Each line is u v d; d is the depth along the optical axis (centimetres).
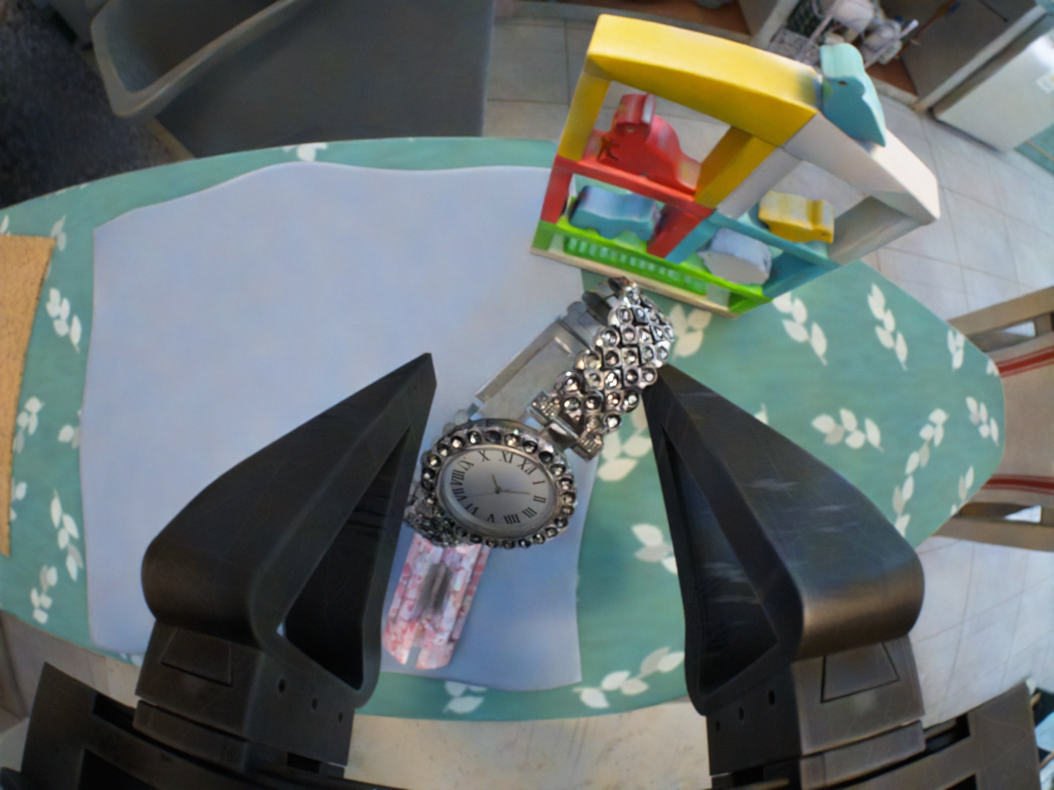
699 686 8.0
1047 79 88.2
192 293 29.5
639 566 29.7
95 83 74.6
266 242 30.3
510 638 28.6
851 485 6.4
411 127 72.5
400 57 55.6
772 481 6.7
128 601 26.5
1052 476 47.5
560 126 130.1
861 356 32.5
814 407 31.8
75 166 68.6
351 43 47.7
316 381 29.6
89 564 26.4
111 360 28.5
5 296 27.6
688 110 134.2
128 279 29.2
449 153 31.9
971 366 33.6
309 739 5.9
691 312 31.8
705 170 19.1
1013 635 123.7
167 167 30.5
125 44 39.5
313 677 6.4
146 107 33.6
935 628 121.5
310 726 6.0
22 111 48.8
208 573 5.2
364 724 35.8
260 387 29.2
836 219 19.9
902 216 15.1
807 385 31.9
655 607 29.5
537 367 14.1
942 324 33.7
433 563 24.4
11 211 28.8
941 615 122.2
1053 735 82.3
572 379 9.6
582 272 31.6
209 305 29.5
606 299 12.4
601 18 13.3
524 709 28.1
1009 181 149.4
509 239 31.4
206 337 29.3
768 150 14.9
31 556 25.9
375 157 31.6
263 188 30.7
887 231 16.3
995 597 124.7
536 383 14.3
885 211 16.2
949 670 120.1
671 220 22.7
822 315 32.6
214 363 29.2
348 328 30.1
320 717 6.4
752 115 13.5
